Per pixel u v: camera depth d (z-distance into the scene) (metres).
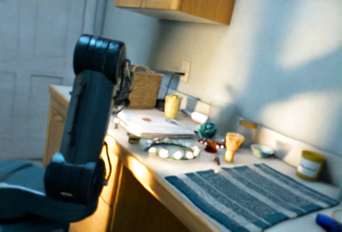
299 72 1.200
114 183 1.074
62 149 0.571
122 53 0.578
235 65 1.466
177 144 1.136
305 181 1.051
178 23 1.840
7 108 2.522
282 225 0.731
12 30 2.373
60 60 2.636
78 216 0.569
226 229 0.665
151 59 2.079
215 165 1.025
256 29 1.372
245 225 0.685
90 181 0.549
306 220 0.781
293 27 1.226
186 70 1.760
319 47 1.140
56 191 0.551
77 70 0.567
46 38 2.524
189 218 0.716
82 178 0.548
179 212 0.748
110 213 1.106
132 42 2.301
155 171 0.882
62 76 2.687
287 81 1.241
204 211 0.712
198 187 0.829
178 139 1.118
